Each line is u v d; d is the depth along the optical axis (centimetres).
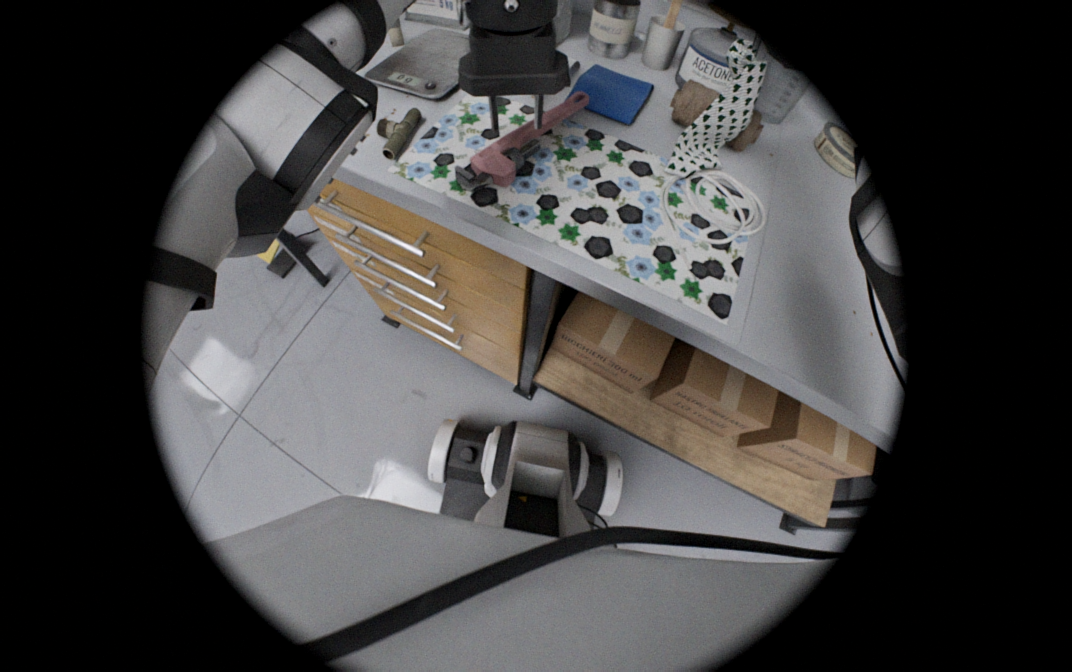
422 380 125.6
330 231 75.2
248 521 103.0
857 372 36.9
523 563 6.1
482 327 79.9
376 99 18.9
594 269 40.6
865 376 36.8
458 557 6.6
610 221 43.4
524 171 46.2
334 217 66.7
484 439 99.5
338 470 112.1
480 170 43.3
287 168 15.9
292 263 140.2
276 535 6.3
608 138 49.8
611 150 48.7
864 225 15.5
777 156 51.5
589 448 118.8
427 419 120.3
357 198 54.7
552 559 6.4
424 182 44.7
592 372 107.8
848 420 36.5
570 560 7.0
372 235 65.1
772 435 85.9
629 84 52.9
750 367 38.8
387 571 5.8
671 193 46.0
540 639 5.1
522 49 29.8
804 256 43.3
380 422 119.1
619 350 89.6
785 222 45.5
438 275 66.0
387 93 52.8
